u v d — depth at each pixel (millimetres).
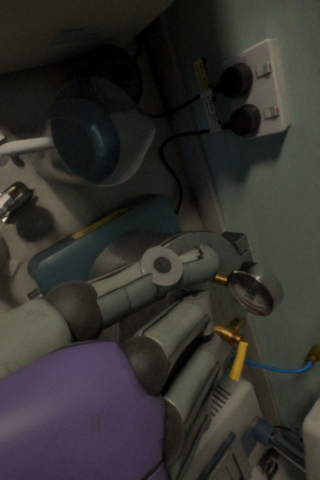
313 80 342
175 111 480
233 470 616
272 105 371
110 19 322
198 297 112
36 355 69
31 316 75
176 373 98
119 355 73
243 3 356
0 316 77
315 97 350
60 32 304
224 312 361
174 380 94
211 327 113
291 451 592
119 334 282
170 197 568
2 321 73
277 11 334
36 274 360
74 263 383
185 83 487
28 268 394
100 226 414
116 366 70
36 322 74
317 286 497
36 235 418
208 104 429
